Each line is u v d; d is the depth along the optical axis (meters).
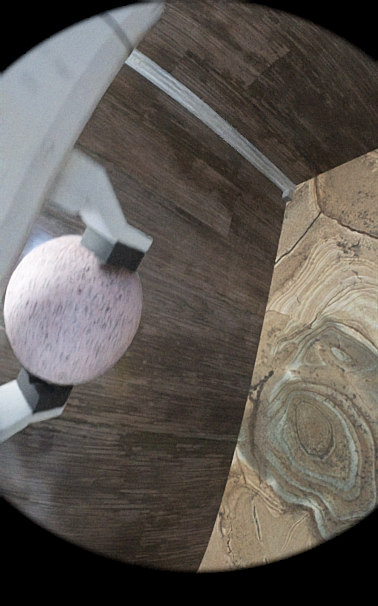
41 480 0.239
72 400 0.271
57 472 0.250
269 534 0.281
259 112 0.401
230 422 0.390
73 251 0.094
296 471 0.299
